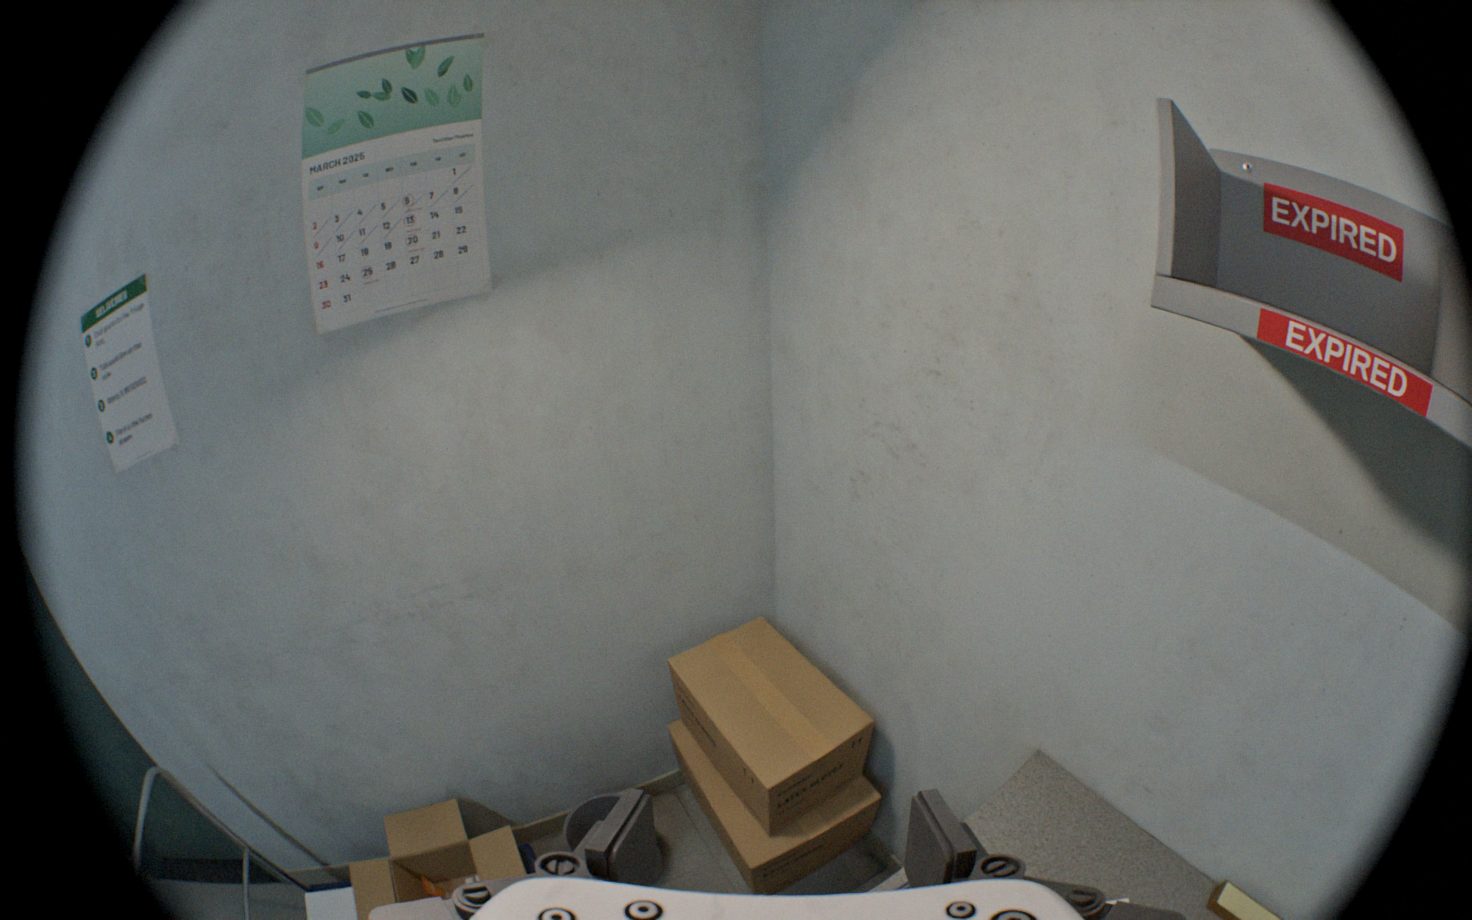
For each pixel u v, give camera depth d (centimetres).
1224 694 33.4
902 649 85.4
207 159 31.2
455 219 60.8
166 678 45.1
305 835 72.9
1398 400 8.6
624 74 63.7
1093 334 42.9
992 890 5.6
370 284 57.1
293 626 64.3
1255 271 25.0
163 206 28.4
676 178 76.1
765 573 121.6
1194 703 37.0
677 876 109.7
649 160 72.5
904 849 99.9
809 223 77.7
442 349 67.3
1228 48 17.2
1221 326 18.1
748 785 83.9
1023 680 61.2
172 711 46.0
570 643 99.6
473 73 51.8
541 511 86.2
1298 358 23.6
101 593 32.2
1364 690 16.8
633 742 121.2
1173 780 38.6
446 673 85.9
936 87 47.7
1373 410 17.1
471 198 60.8
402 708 82.3
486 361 71.9
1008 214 47.1
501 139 59.2
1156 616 41.7
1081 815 46.2
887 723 95.1
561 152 64.9
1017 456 56.0
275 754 65.3
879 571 86.4
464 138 56.0
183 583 47.5
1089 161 36.1
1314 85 11.4
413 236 58.2
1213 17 16.5
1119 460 43.7
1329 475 22.3
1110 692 48.0
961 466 64.5
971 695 71.4
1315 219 17.6
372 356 61.3
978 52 40.6
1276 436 27.2
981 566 65.1
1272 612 28.6
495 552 84.0
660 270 81.5
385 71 43.9
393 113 48.0
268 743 63.9
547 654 97.5
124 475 35.5
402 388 65.7
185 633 48.5
